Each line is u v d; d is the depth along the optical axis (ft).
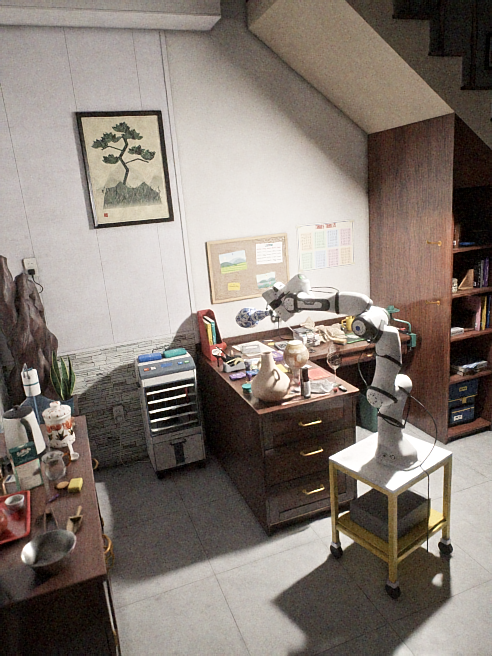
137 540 9.021
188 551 8.623
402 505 7.708
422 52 8.959
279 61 11.012
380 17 8.528
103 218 10.390
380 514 7.541
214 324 10.932
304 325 11.830
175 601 7.564
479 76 12.945
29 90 9.423
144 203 10.617
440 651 6.392
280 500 8.749
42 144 9.702
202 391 11.948
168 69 10.239
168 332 11.466
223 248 11.481
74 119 9.802
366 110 11.135
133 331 11.170
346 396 8.656
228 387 9.649
